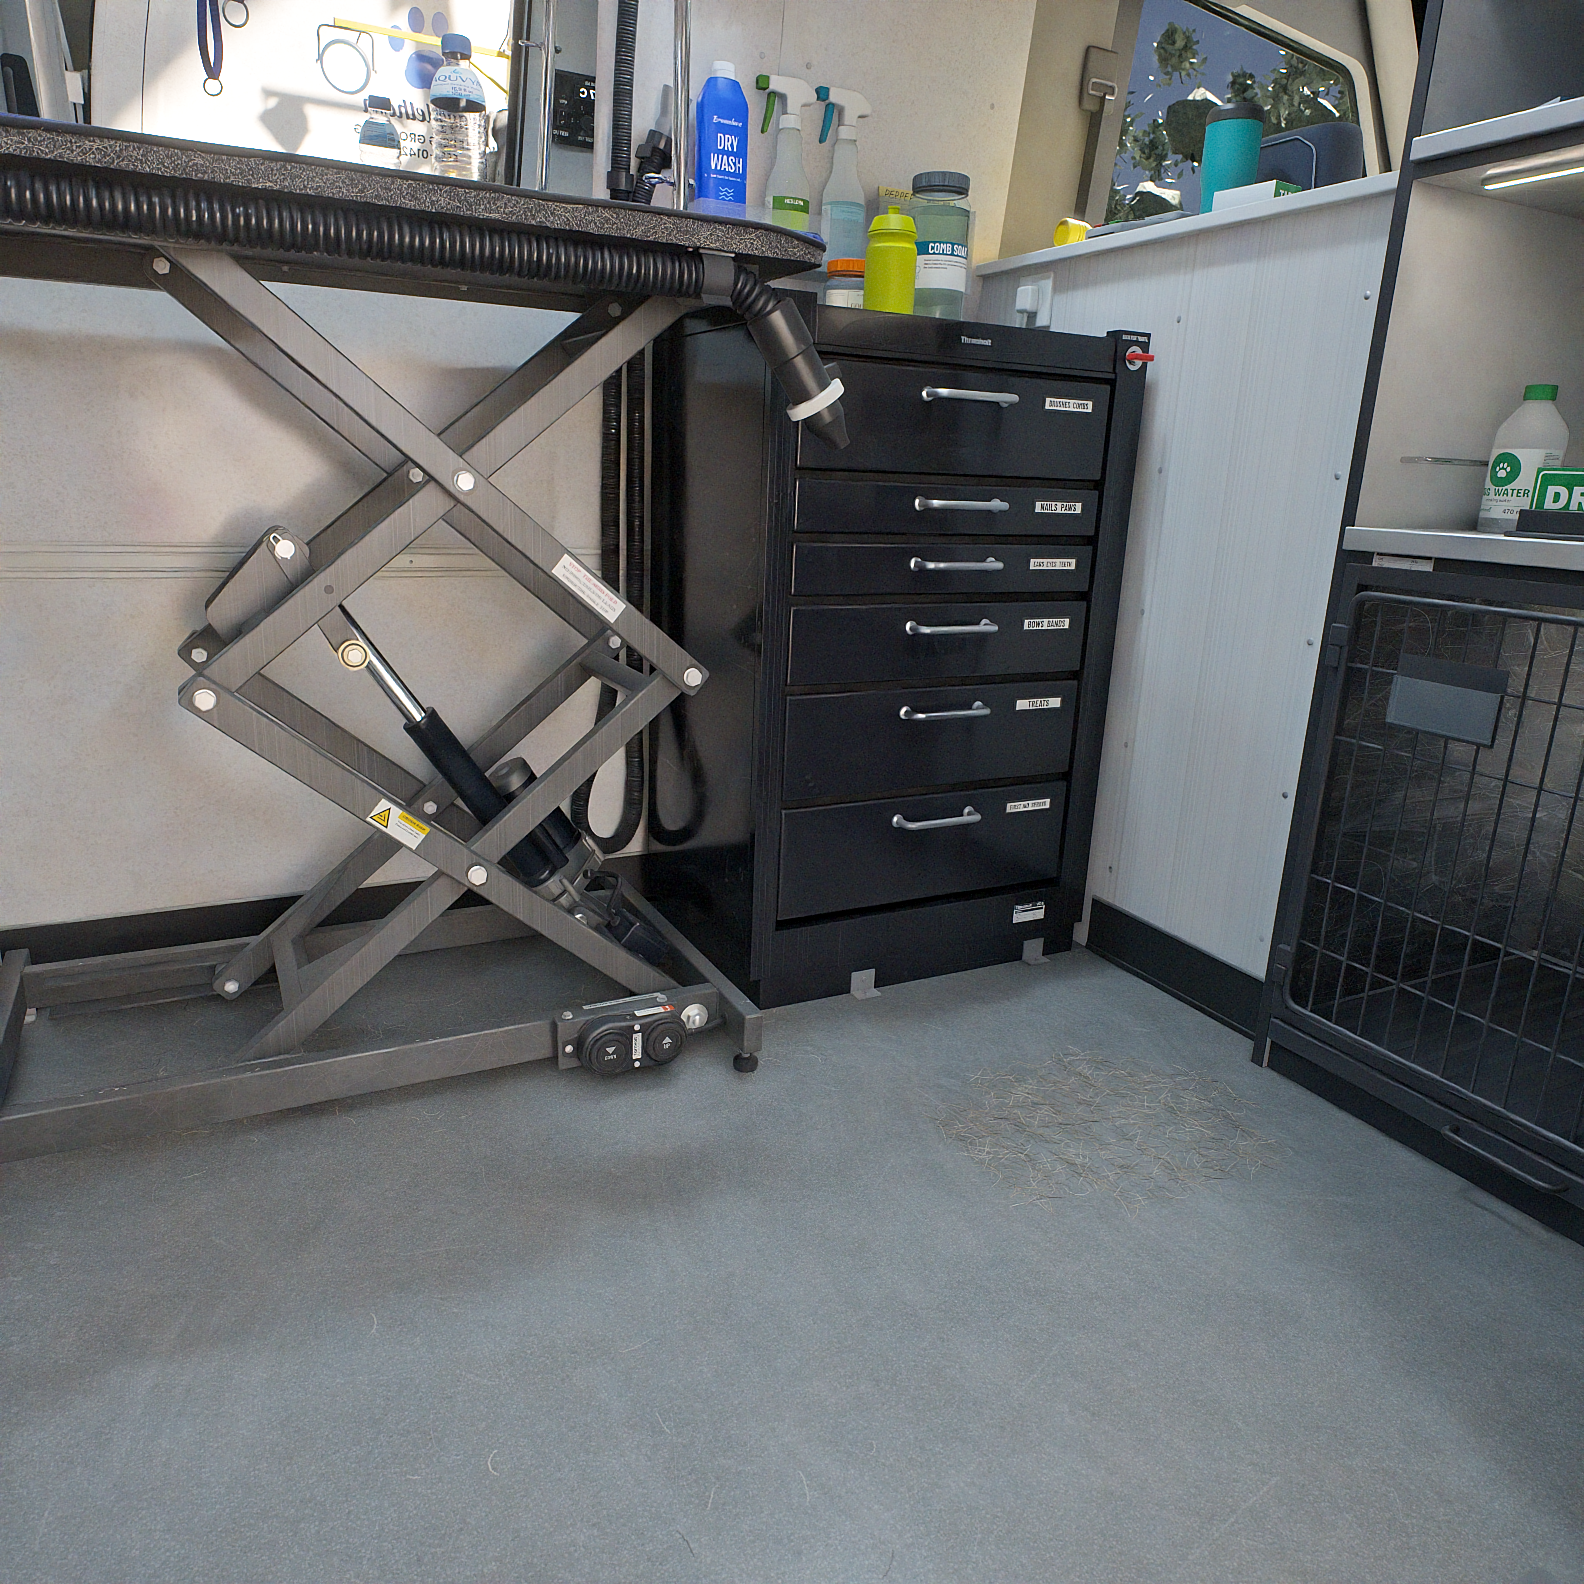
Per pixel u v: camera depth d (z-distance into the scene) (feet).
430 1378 3.201
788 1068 4.939
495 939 5.850
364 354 5.346
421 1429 3.032
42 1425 2.995
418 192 3.485
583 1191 4.049
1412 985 5.442
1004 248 6.863
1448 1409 3.243
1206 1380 3.311
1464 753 5.195
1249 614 5.189
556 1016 4.684
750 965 5.361
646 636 4.553
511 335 5.618
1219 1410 3.205
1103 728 5.987
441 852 4.400
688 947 5.449
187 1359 3.232
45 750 5.171
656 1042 4.707
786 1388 3.218
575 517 5.991
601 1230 3.847
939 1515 2.845
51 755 5.187
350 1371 3.214
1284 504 4.973
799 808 5.289
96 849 5.368
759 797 5.145
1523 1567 2.772
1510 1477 3.026
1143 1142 4.496
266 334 3.697
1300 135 5.573
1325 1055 4.785
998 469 5.291
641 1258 3.720
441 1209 3.920
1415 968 5.461
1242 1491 2.949
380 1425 3.039
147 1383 3.143
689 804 5.866
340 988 4.453
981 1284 3.666
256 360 4.633
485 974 5.715
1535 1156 4.048
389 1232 3.793
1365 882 5.105
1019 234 6.873
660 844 6.299
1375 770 4.932
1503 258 4.479
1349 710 4.750
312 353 3.769
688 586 5.627
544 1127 4.427
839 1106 4.660
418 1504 2.815
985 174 6.440
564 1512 2.810
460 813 5.500
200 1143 4.234
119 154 3.132
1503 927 5.723
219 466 5.195
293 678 5.568
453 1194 4.002
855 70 5.907
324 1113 4.459
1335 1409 3.226
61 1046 4.869
